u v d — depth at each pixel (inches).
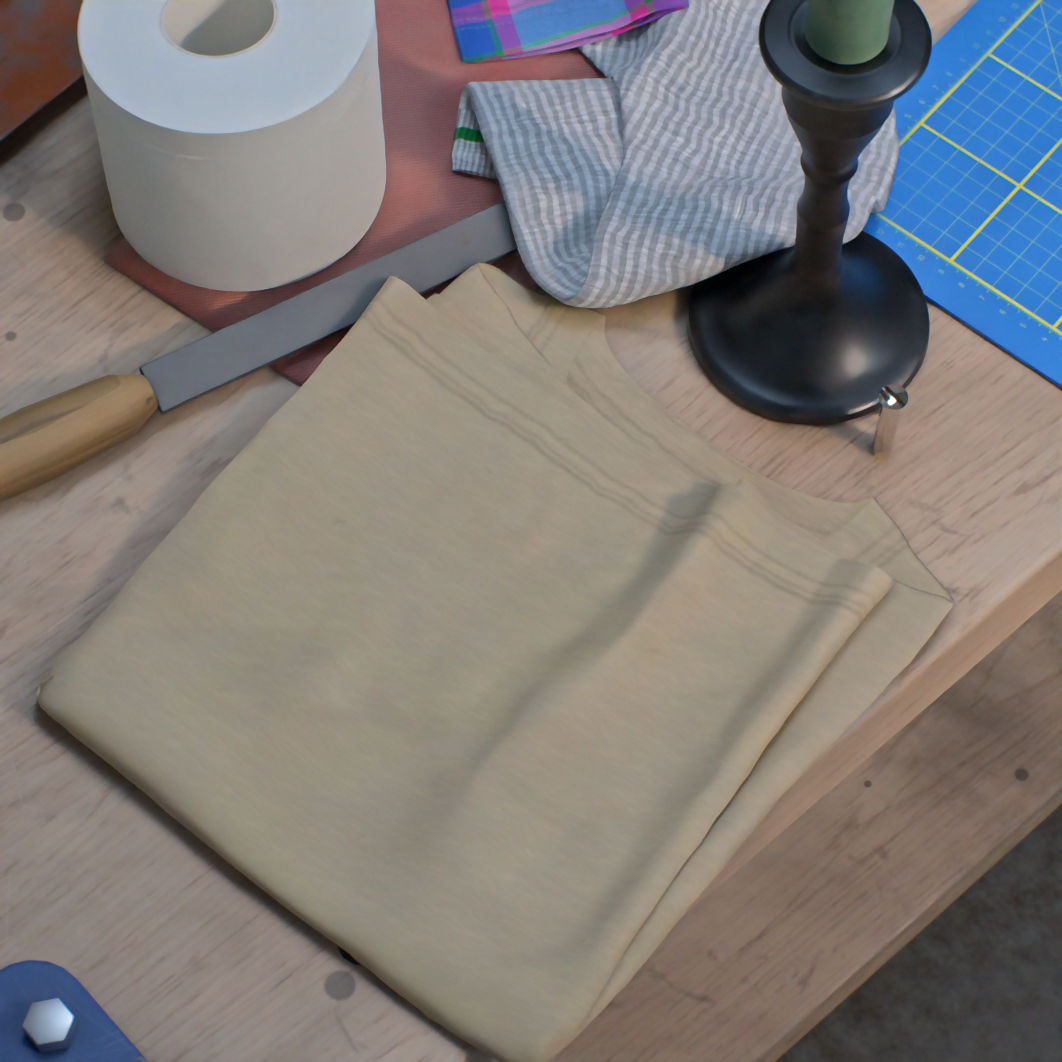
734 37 44.09
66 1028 34.84
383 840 36.86
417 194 42.70
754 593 38.80
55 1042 34.76
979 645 40.03
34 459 39.22
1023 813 65.59
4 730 37.98
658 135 42.52
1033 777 66.08
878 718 38.73
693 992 63.21
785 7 35.56
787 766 37.23
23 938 36.40
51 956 36.27
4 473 39.11
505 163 41.95
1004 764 66.25
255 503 39.10
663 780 37.28
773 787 37.08
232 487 39.22
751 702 37.69
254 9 40.31
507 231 41.72
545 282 41.17
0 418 40.62
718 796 36.83
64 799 37.45
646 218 41.29
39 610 38.96
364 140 40.48
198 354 40.40
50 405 39.50
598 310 41.69
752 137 42.93
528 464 39.94
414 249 41.37
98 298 41.74
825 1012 66.05
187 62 38.96
